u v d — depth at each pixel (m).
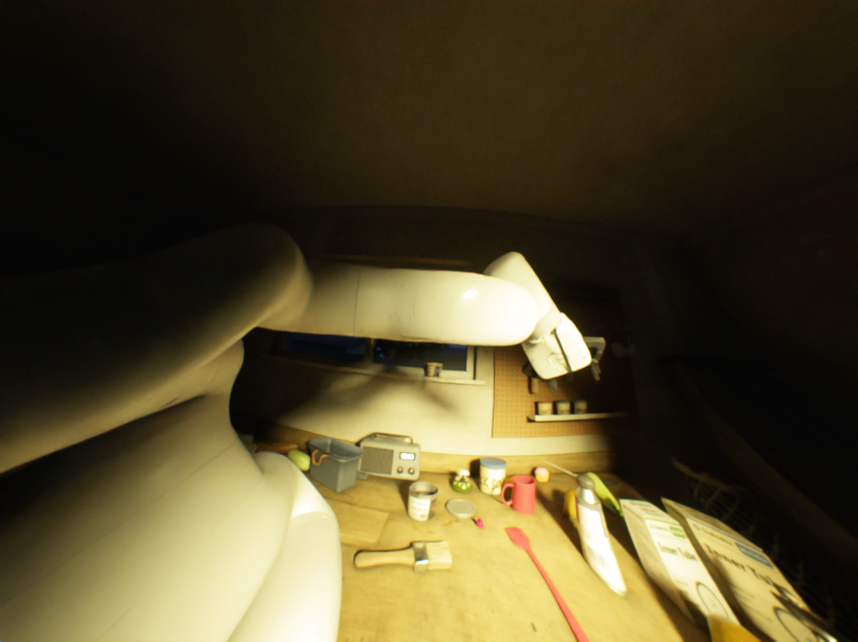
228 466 0.153
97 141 1.081
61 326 0.085
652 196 1.035
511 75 0.661
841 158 0.901
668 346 1.013
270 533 0.153
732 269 1.076
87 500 0.119
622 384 0.935
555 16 0.548
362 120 0.885
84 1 0.690
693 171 0.895
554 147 0.907
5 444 0.083
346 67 0.679
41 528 0.114
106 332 0.088
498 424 0.913
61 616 0.113
